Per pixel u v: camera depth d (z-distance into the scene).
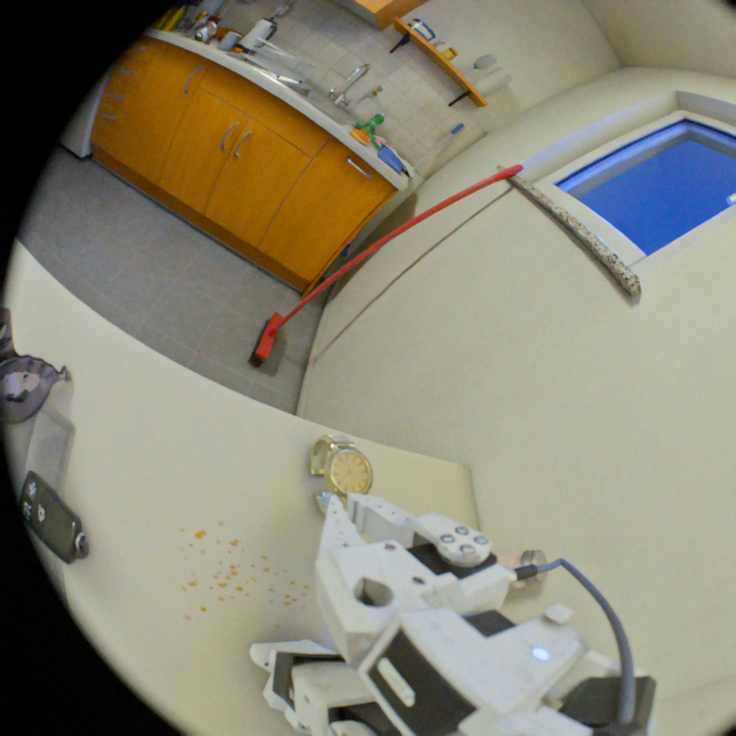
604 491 0.253
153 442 0.093
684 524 0.172
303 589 0.129
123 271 0.435
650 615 0.140
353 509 0.127
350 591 0.053
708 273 0.242
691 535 0.161
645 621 0.139
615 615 0.050
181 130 0.363
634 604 0.160
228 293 0.950
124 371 0.084
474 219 0.727
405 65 0.759
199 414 0.134
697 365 0.229
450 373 0.510
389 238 0.759
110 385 0.070
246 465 0.151
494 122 1.116
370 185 0.932
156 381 0.109
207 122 0.417
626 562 0.195
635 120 0.520
